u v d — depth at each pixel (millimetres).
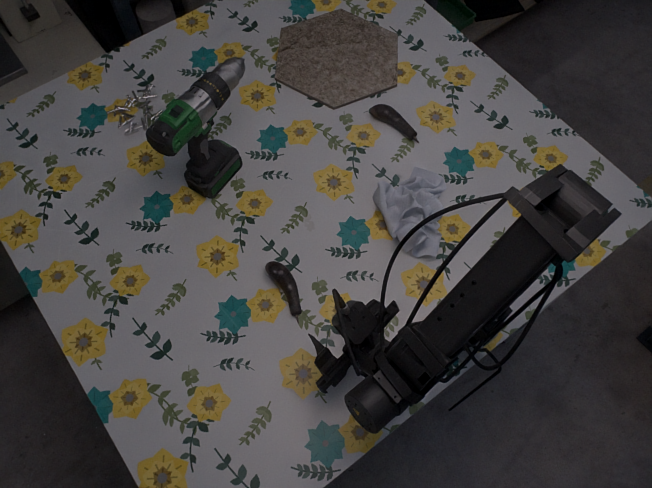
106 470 1659
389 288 982
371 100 1163
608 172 1091
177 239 1020
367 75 1180
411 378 681
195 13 1266
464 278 627
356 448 866
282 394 901
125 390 902
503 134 1128
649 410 1748
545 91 2298
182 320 953
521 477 1660
